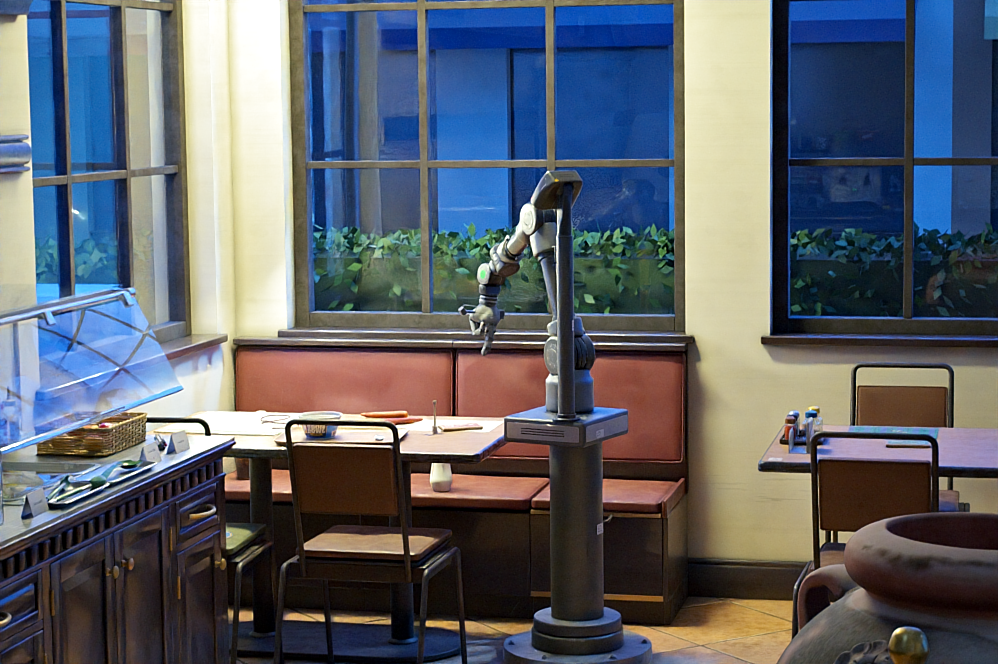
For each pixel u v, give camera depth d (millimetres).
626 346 7665
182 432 5867
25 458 5761
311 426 6863
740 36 7538
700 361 7695
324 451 6288
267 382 7996
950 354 7489
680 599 7585
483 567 7456
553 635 6841
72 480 5397
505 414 7792
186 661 5827
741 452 7697
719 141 7595
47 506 5024
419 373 7864
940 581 3774
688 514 7766
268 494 7134
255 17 7942
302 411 7975
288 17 8016
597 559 6863
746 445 7690
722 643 7110
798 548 7687
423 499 7467
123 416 6373
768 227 7587
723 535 7745
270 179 7996
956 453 6478
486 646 7112
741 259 7622
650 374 7665
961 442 6678
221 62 7902
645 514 7294
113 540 5344
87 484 5295
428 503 7465
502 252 7100
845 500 5965
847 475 5938
